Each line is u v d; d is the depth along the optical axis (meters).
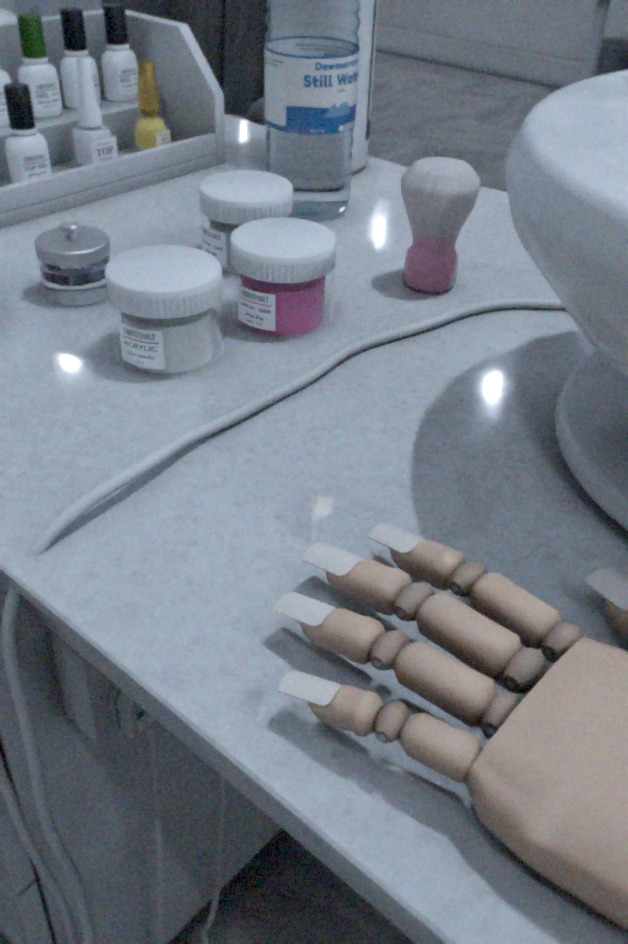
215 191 0.551
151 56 0.744
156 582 0.340
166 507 0.377
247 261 0.481
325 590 0.339
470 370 0.480
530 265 0.597
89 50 0.748
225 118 0.863
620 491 0.362
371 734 0.287
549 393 0.463
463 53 4.420
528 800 0.240
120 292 0.441
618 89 0.392
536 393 0.463
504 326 0.524
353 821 0.262
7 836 0.644
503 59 4.295
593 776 0.239
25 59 0.679
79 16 0.691
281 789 0.269
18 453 0.406
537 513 0.382
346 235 0.631
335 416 0.439
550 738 0.250
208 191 0.551
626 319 0.280
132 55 0.737
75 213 0.648
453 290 0.562
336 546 0.360
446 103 3.908
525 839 0.238
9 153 0.637
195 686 0.300
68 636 0.348
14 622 0.355
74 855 0.718
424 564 0.323
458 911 0.241
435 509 0.382
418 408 0.447
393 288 0.562
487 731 0.266
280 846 1.067
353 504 0.383
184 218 0.648
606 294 0.283
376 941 0.982
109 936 0.818
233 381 0.463
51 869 0.701
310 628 0.301
